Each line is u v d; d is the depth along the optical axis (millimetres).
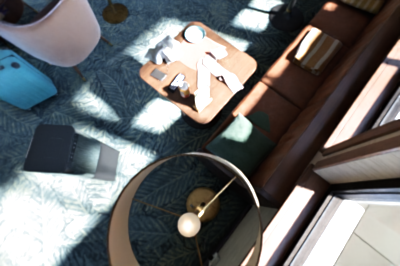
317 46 1818
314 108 1410
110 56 2366
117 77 2289
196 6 2568
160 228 1854
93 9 2557
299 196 1036
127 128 2121
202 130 2112
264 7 2561
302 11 2542
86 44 1982
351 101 1311
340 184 965
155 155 2042
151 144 2073
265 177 1229
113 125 2131
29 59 2355
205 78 1432
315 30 1865
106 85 2261
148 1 2592
